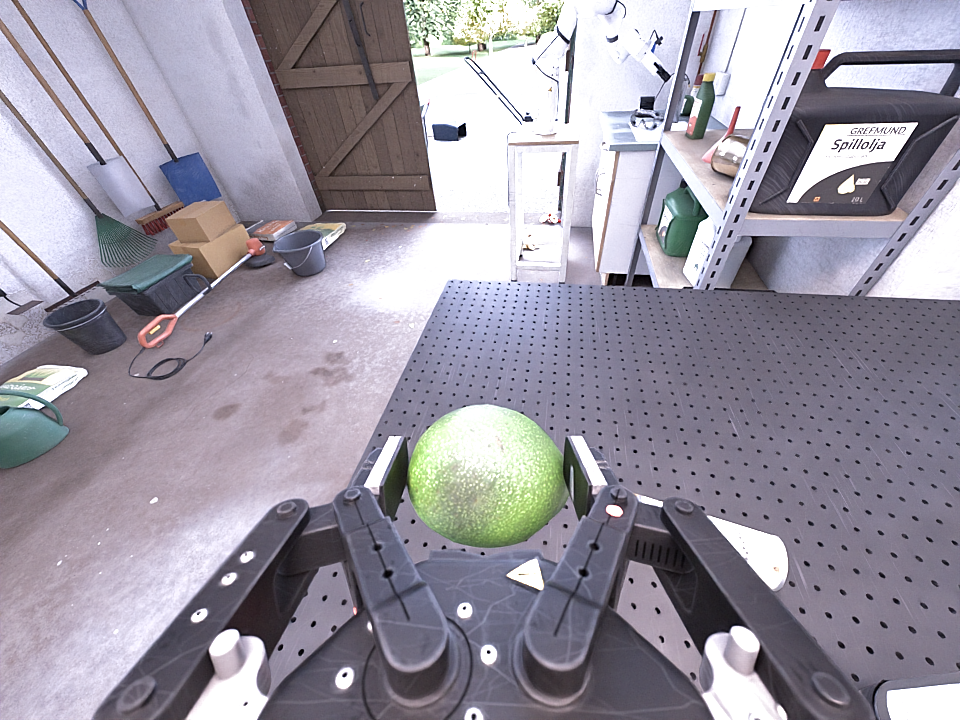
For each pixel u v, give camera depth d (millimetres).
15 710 969
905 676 341
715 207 928
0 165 2027
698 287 989
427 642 65
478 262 2658
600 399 611
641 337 721
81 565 1236
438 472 135
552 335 742
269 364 1953
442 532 140
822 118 716
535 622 69
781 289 1265
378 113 2919
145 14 2533
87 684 1000
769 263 1349
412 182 3254
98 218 2434
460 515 133
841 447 519
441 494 133
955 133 738
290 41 2714
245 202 3432
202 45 2600
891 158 735
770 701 69
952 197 734
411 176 3219
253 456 1522
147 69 2688
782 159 779
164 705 62
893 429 535
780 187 813
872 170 755
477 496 133
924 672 342
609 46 1852
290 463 1486
